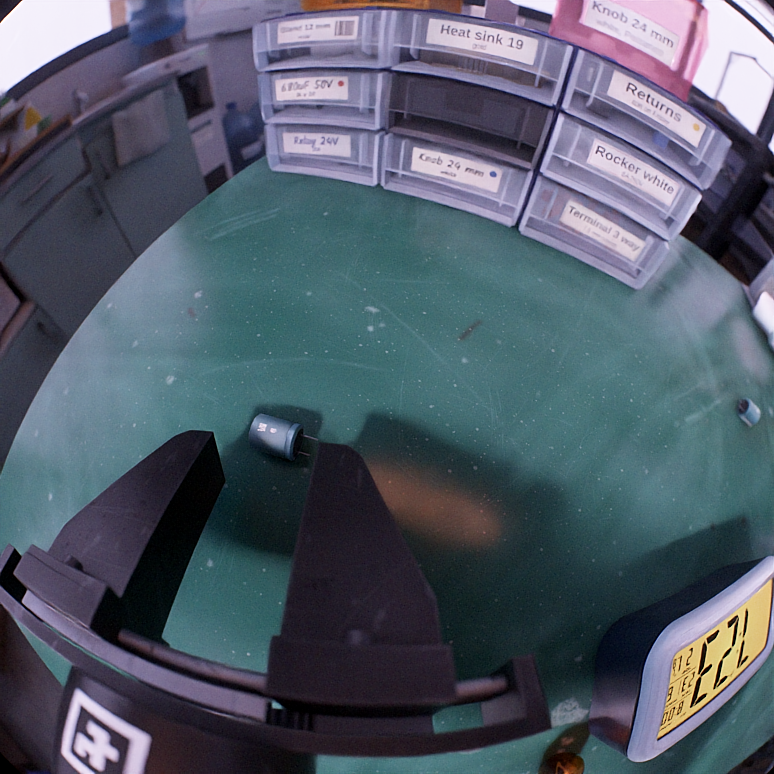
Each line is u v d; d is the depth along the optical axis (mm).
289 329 170
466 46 120
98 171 594
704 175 116
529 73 144
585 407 159
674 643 65
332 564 72
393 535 83
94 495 118
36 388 657
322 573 69
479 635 108
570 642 104
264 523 125
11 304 515
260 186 242
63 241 597
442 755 77
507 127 222
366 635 52
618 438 152
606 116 140
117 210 754
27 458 117
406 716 50
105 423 136
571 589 116
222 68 1119
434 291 189
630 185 168
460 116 223
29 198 395
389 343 169
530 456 146
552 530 129
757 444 154
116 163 643
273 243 203
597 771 59
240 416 146
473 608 113
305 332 170
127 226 831
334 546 77
